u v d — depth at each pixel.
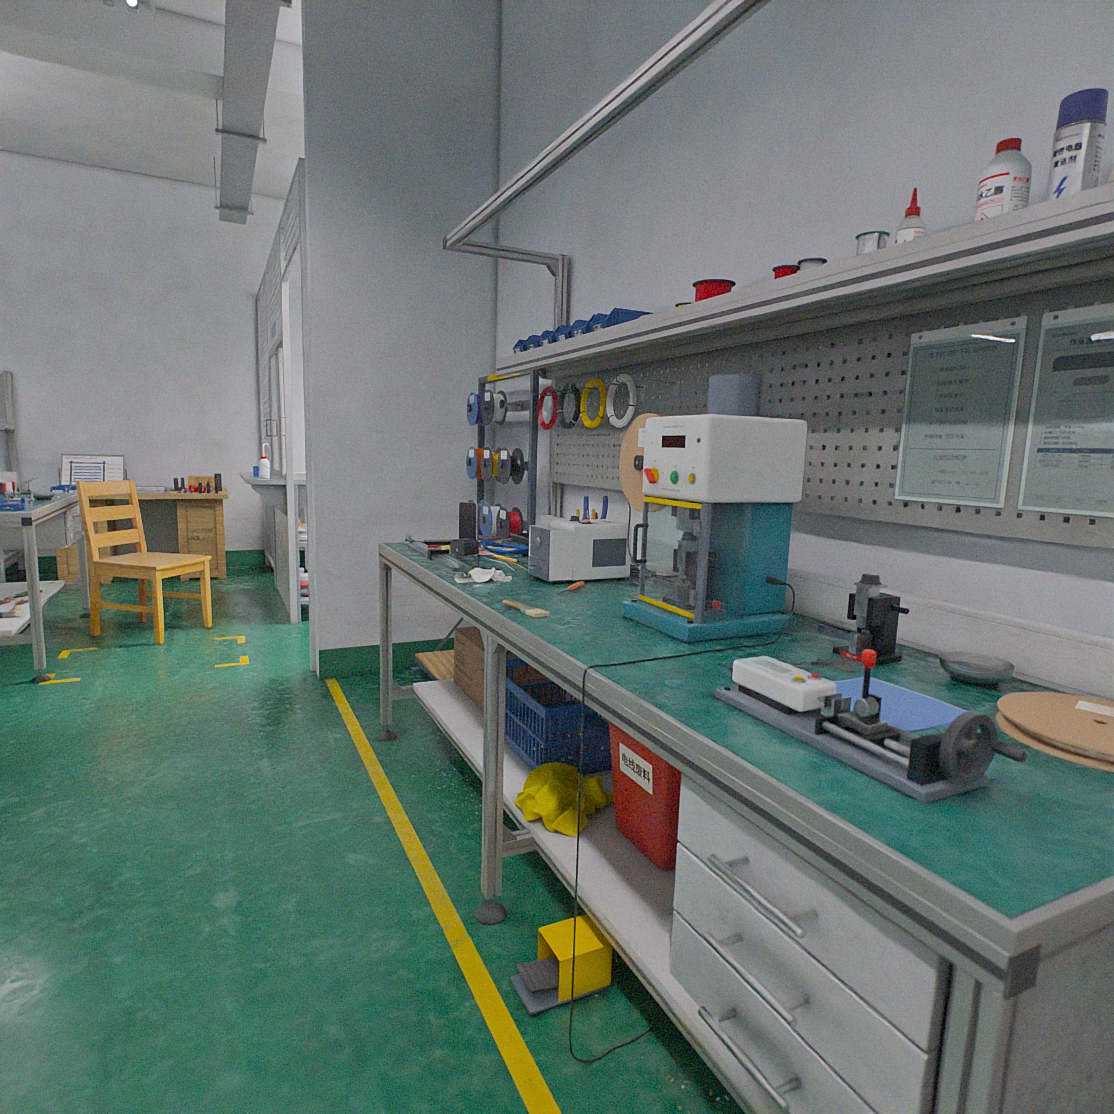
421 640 3.656
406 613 3.599
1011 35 1.266
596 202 2.621
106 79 4.264
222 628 4.346
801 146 1.718
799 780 0.806
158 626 3.941
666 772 1.512
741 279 1.929
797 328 1.620
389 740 2.757
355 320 3.280
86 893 1.781
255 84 3.576
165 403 6.087
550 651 1.321
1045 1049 0.715
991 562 1.337
